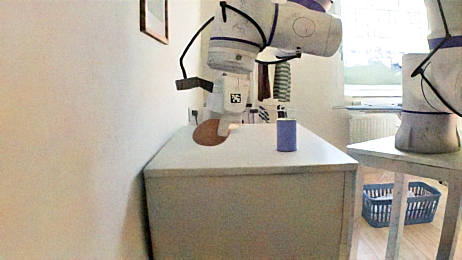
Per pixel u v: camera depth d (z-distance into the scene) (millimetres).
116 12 697
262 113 2906
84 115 533
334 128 3607
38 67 386
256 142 1148
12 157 327
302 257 884
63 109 458
